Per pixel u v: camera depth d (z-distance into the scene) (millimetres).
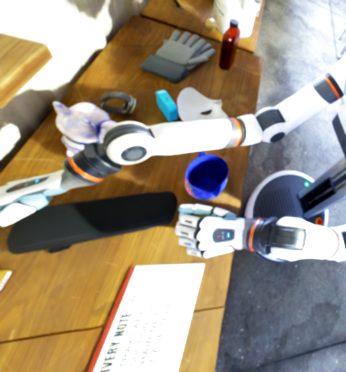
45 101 567
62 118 452
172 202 554
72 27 592
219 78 867
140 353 432
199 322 496
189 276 524
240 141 564
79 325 418
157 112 688
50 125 549
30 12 471
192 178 622
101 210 484
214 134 506
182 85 776
